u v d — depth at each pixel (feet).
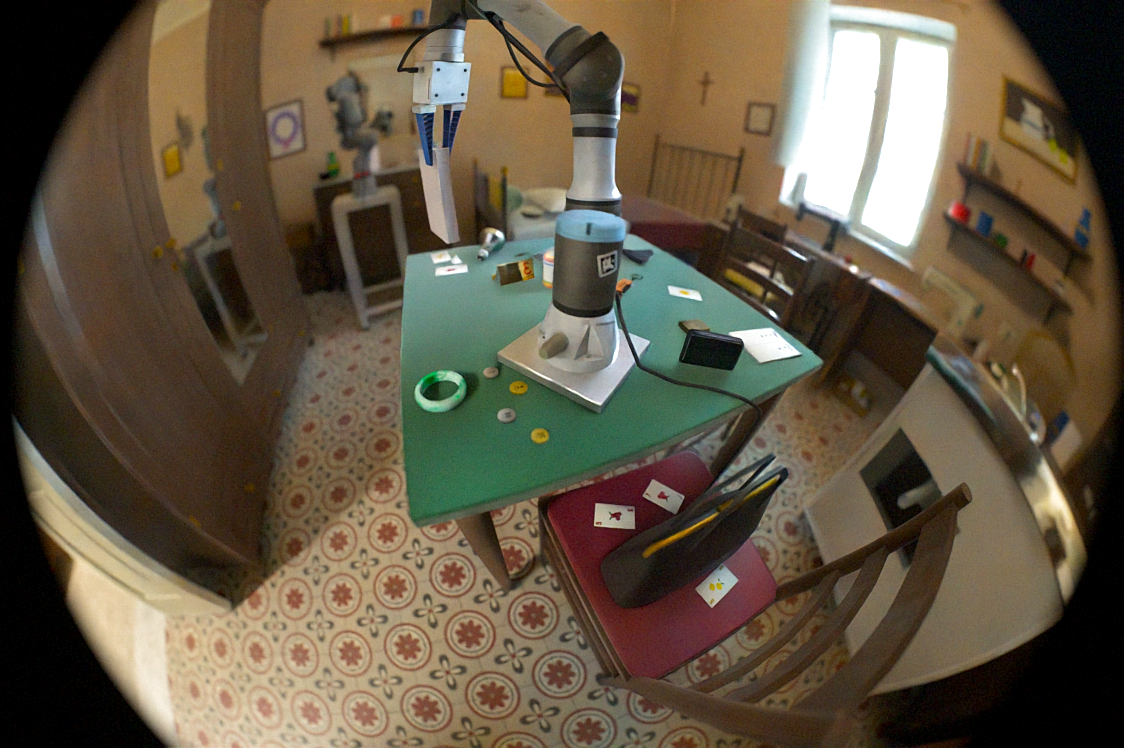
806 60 3.908
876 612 1.453
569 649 2.168
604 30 6.537
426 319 1.869
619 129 8.983
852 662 0.353
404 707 1.460
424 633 2.114
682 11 6.020
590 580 1.560
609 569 1.445
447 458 1.121
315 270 6.748
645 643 1.254
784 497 3.482
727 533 1.264
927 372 1.579
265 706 0.833
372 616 2.118
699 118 7.585
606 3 5.885
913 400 1.741
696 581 1.538
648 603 1.445
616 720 1.587
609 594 1.493
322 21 3.506
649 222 7.080
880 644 0.328
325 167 6.212
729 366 1.618
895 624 0.350
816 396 5.153
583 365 1.453
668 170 9.581
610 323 1.439
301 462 3.337
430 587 2.506
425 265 2.556
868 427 4.470
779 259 2.912
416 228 7.150
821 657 1.717
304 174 6.002
